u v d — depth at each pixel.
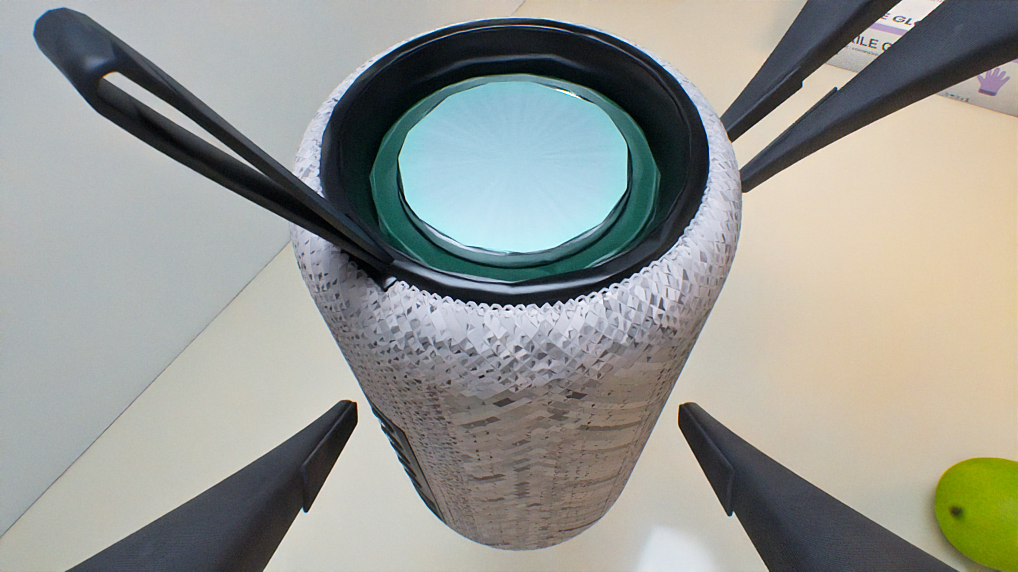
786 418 0.489
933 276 0.543
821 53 0.195
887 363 0.502
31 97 0.465
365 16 0.709
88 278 0.540
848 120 0.180
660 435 0.498
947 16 0.177
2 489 0.535
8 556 0.534
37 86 0.466
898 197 0.603
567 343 0.103
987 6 0.172
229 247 0.652
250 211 0.660
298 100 0.667
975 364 0.489
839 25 0.192
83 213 0.520
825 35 0.193
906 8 0.678
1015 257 0.541
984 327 0.506
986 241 0.555
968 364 0.490
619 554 0.449
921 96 0.179
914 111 0.671
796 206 0.618
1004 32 0.168
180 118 0.565
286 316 0.648
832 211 0.607
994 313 0.512
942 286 0.536
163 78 0.066
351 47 0.705
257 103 0.626
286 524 0.112
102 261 0.546
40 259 0.504
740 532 0.444
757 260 0.586
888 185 0.614
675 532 0.451
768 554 0.102
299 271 0.685
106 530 0.533
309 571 0.481
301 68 0.658
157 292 0.599
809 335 0.529
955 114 0.657
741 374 0.518
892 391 0.487
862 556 0.089
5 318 0.496
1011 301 0.516
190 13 0.543
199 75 0.567
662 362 0.120
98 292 0.551
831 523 0.098
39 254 0.502
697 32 0.832
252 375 0.608
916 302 0.531
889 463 0.455
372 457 0.531
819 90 0.718
